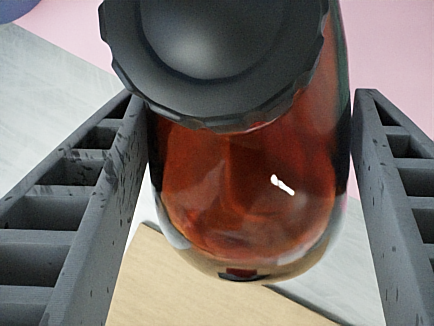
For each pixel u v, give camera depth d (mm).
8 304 86
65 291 88
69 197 108
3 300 87
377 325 297
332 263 299
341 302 298
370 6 300
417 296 88
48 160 118
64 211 109
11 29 317
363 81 300
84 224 101
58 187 110
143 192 308
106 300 107
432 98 297
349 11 301
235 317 298
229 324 298
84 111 312
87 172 120
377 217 116
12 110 316
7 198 107
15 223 107
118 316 303
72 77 313
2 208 105
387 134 127
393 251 102
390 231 105
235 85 90
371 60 300
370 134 127
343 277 299
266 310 297
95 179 121
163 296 301
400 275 97
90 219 102
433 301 86
